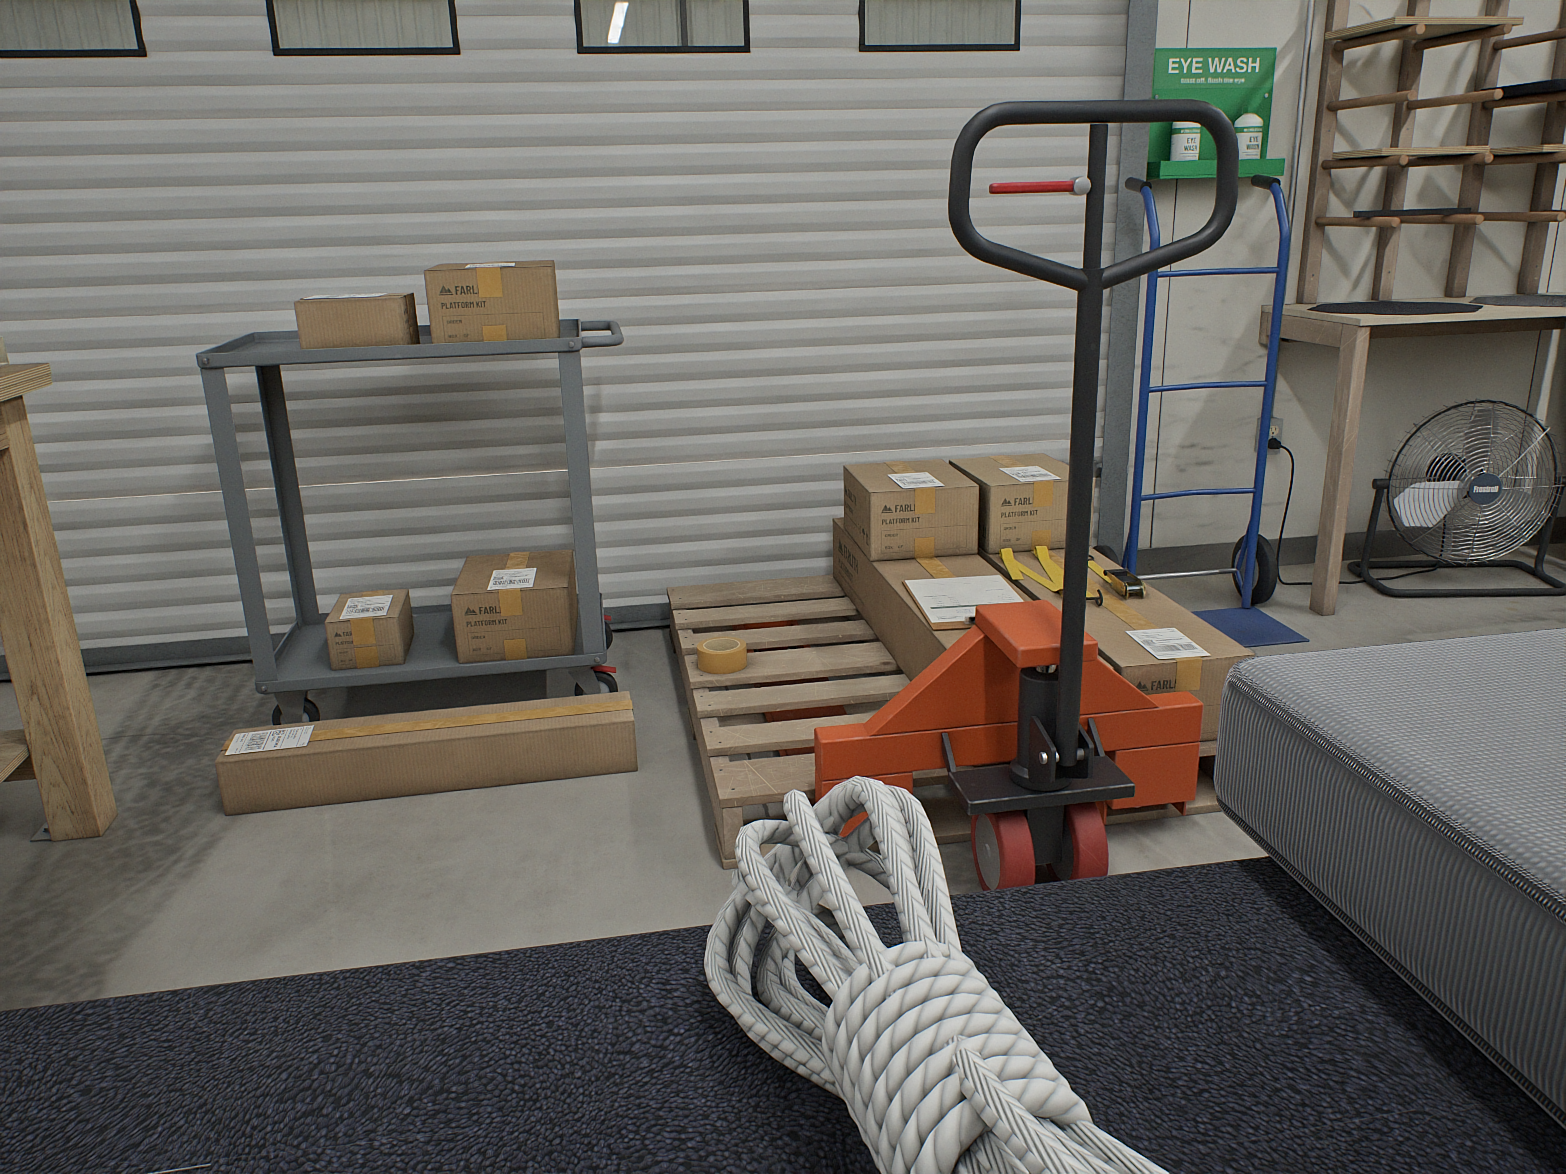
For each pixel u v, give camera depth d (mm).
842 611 2967
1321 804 441
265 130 2782
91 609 3031
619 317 3042
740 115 2957
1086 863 1879
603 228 2978
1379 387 3551
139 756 2579
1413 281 3466
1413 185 3376
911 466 2971
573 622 2788
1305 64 3189
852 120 3002
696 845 2159
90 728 2234
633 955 438
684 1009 408
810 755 2185
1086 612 2396
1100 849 1882
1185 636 2247
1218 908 457
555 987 421
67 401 2877
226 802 2301
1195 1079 369
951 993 312
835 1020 323
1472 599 3332
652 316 3056
